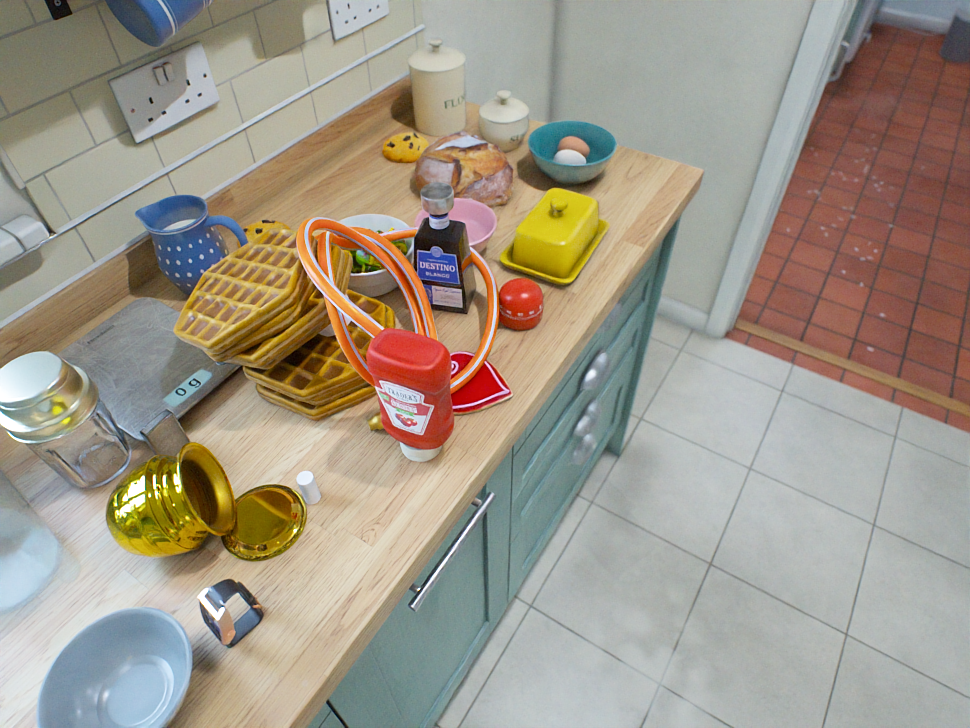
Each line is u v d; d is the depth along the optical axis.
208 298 0.740
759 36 1.485
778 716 1.352
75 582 0.632
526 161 1.158
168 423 0.705
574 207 0.950
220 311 0.701
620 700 1.378
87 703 0.543
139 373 0.796
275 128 1.048
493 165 1.039
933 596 1.521
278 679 0.570
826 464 1.777
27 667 0.577
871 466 1.771
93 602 0.618
